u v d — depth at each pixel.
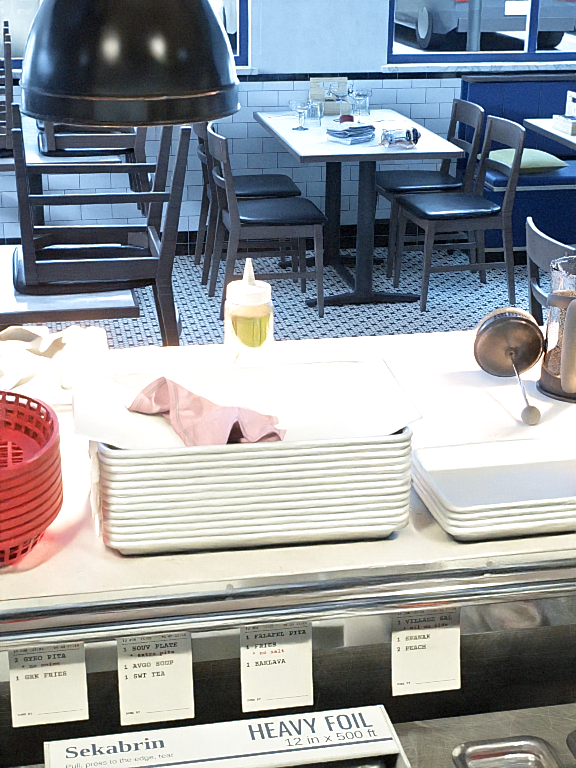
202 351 1.974
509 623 1.415
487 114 6.724
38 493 1.311
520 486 1.477
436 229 5.771
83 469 1.571
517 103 6.736
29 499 1.299
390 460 1.362
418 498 1.506
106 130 5.689
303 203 5.881
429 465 1.515
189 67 1.516
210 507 1.347
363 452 1.356
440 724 1.482
